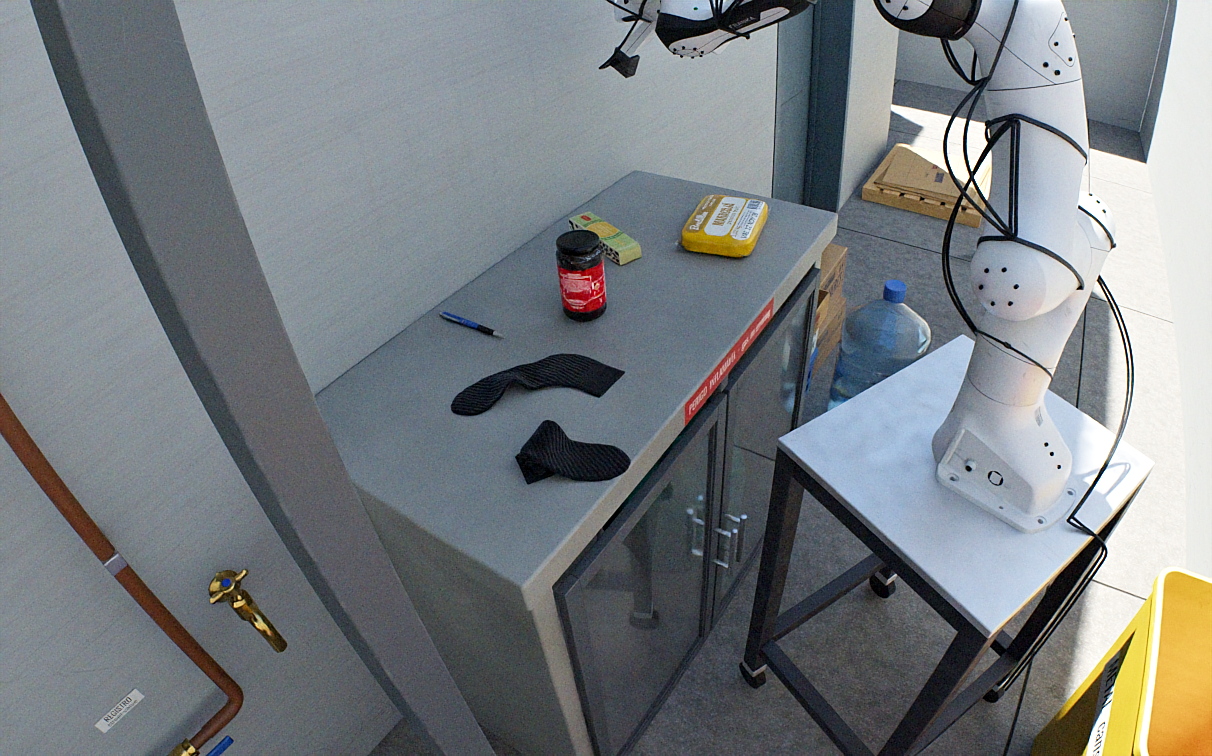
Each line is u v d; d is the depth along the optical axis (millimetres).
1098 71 3988
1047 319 732
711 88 1728
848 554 1676
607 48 1312
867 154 3378
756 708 1380
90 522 669
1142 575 1471
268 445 360
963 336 1114
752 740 1322
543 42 1155
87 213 630
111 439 725
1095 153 3685
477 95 1070
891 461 910
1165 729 1012
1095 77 4025
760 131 2085
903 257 2798
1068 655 1348
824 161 3013
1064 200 613
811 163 3044
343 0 809
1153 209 3064
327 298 954
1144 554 1519
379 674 539
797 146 2898
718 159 1889
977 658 739
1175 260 2462
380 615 483
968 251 2806
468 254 1176
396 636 507
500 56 1082
